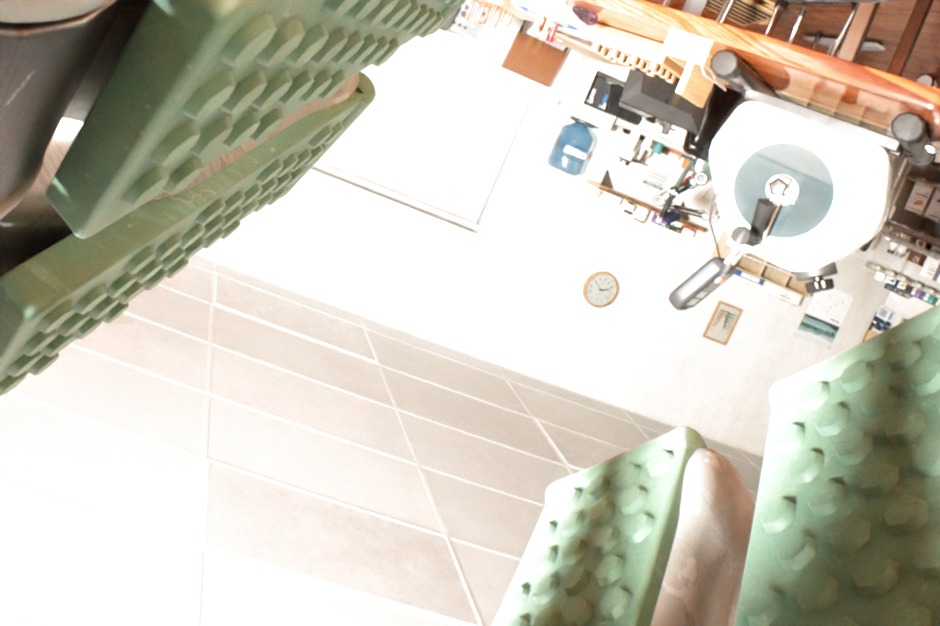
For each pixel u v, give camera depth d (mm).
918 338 61
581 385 6639
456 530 3828
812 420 64
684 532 69
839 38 3611
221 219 76
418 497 4001
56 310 55
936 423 52
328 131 81
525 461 4919
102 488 3105
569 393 6559
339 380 5030
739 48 1790
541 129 6325
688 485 73
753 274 6302
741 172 1910
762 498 61
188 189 66
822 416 62
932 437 52
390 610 3060
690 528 70
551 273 6487
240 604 2782
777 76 1921
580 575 71
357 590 3095
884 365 62
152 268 69
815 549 52
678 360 6679
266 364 4834
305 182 6240
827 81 1706
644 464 80
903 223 5038
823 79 1704
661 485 74
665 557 67
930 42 3711
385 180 6373
